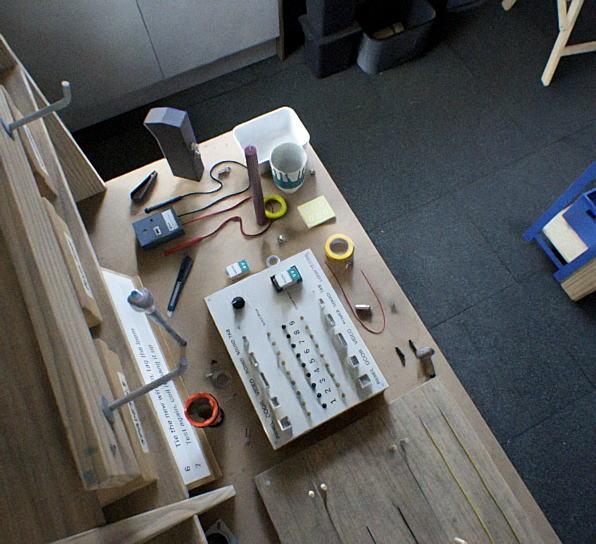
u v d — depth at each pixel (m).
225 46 2.161
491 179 2.139
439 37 2.461
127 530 0.319
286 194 1.063
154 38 1.959
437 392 0.883
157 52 2.021
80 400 0.304
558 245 1.883
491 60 2.403
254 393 0.855
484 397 1.779
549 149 2.201
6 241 0.346
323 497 0.816
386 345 0.935
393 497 0.816
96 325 0.576
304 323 0.904
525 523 0.802
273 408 0.845
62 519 0.283
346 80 2.352
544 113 2.279
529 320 1.892
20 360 0.318
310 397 0.853
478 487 0.823
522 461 1.695
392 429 0.858
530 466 1.689
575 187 1.653
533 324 1.886
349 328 0.901
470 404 0.893
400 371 0.916
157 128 0.922
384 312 0.960
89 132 2.229
